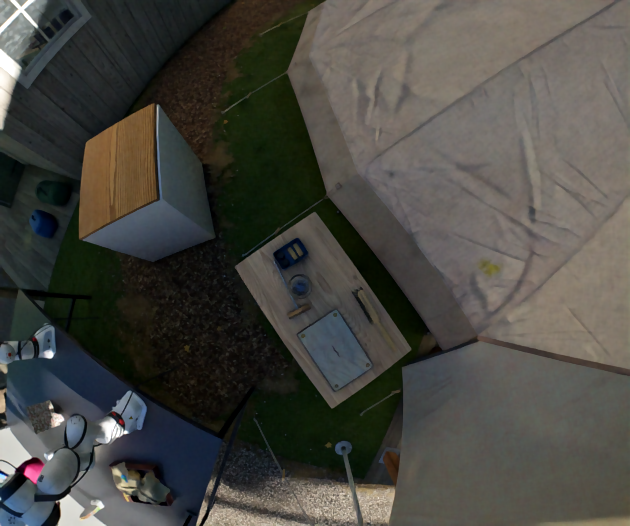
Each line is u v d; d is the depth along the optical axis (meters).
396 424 1.567
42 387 0.881
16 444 0.754
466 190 0.995
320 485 1.487
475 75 0.789
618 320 0.524
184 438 0.874
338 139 1.325
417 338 1.674
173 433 0.877
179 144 1.427
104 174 1.053
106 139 1.096
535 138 0.736
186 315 1.706
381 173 1.192
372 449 1.539
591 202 0.642
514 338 0.944
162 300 1.723
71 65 1.121
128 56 1.635
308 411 1.597
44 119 1.146
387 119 1.122
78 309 1.706
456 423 0.959
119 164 1.061
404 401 1.284
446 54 0.865
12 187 1.862
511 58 0.652
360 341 0.941
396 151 1.114
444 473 0.774
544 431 0.628
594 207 0.636
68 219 1.849
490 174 0.914
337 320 0.951
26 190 1.944
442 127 0.957
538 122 0.701
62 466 0.378
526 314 0.916
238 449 1.539
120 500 0.784
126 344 1.661
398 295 1.726
